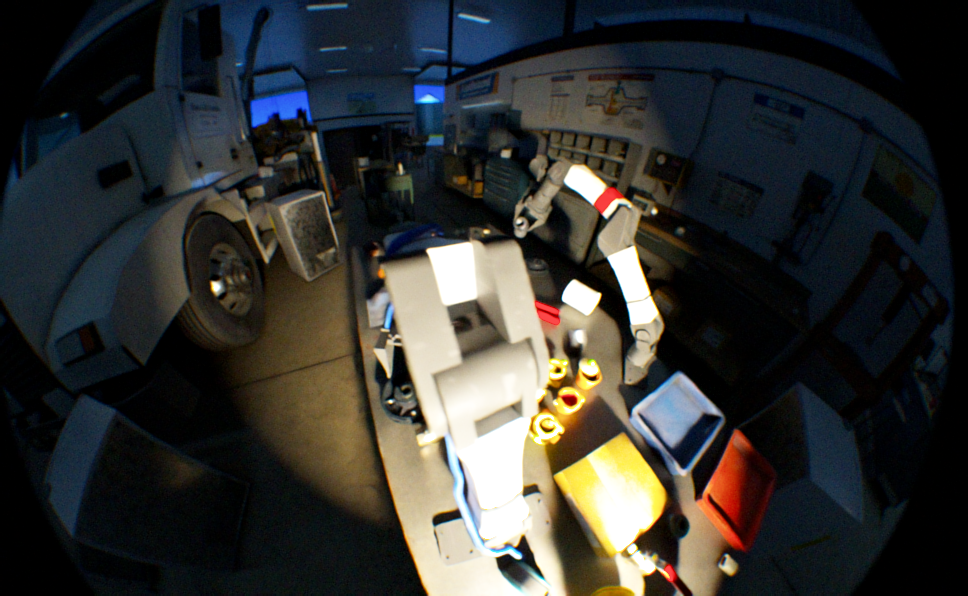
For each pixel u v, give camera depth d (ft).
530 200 2.363
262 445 3.275
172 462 1.436
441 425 0.411
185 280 2.656
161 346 4.381
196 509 1.489
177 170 2.974
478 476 0.539
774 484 0.814
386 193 16.443
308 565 2.010
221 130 4.385
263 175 8.632
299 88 36.160
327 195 10.656
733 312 4.975
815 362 2.822
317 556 2.150
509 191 10.730
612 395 1.705
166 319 2.105
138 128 1.852
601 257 8.791
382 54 29.201
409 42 25.264
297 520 2.485
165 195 3.044
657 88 4.928
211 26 1.847
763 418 1.953
